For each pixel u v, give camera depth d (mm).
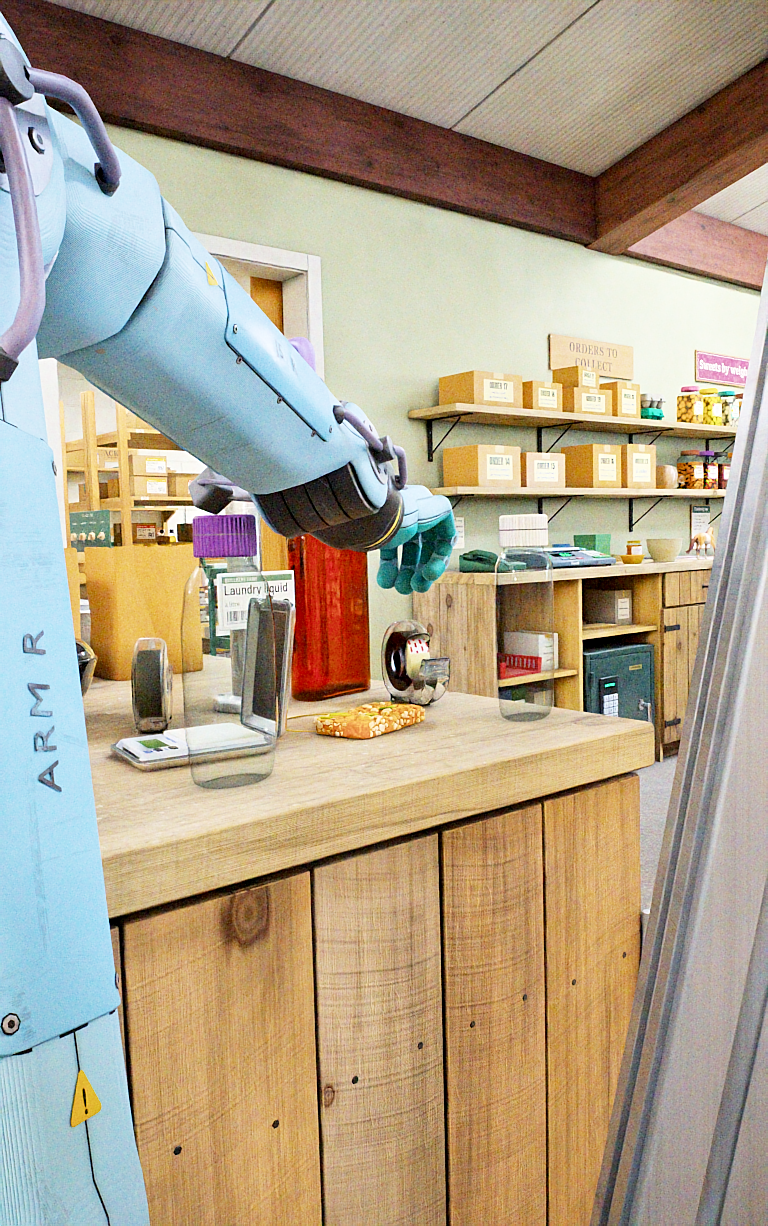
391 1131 638
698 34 3712
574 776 728
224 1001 553
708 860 318
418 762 671
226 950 552
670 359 5190
